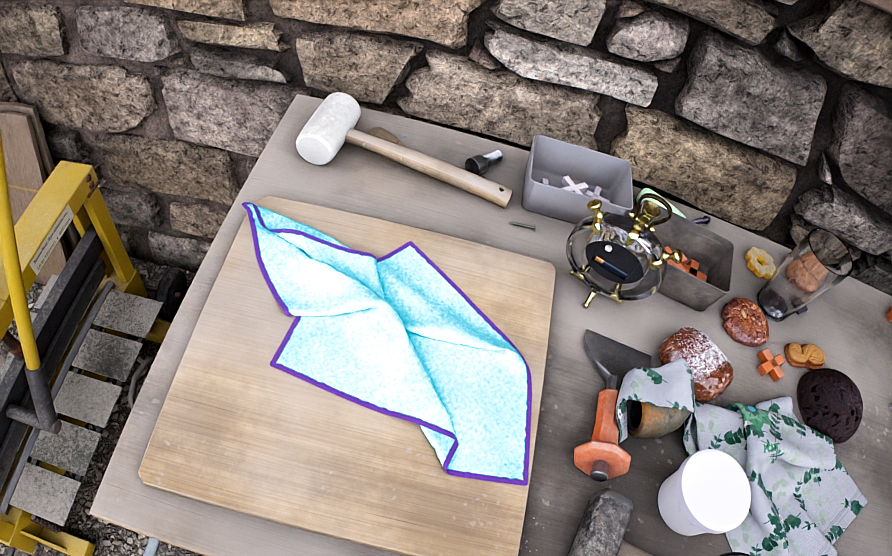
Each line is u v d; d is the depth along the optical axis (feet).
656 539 2.259
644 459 2.388
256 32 3.015
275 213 2.566
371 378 2.330
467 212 2.791
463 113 3.231
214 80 3.425
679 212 2.826
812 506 2.373
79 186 3.583
